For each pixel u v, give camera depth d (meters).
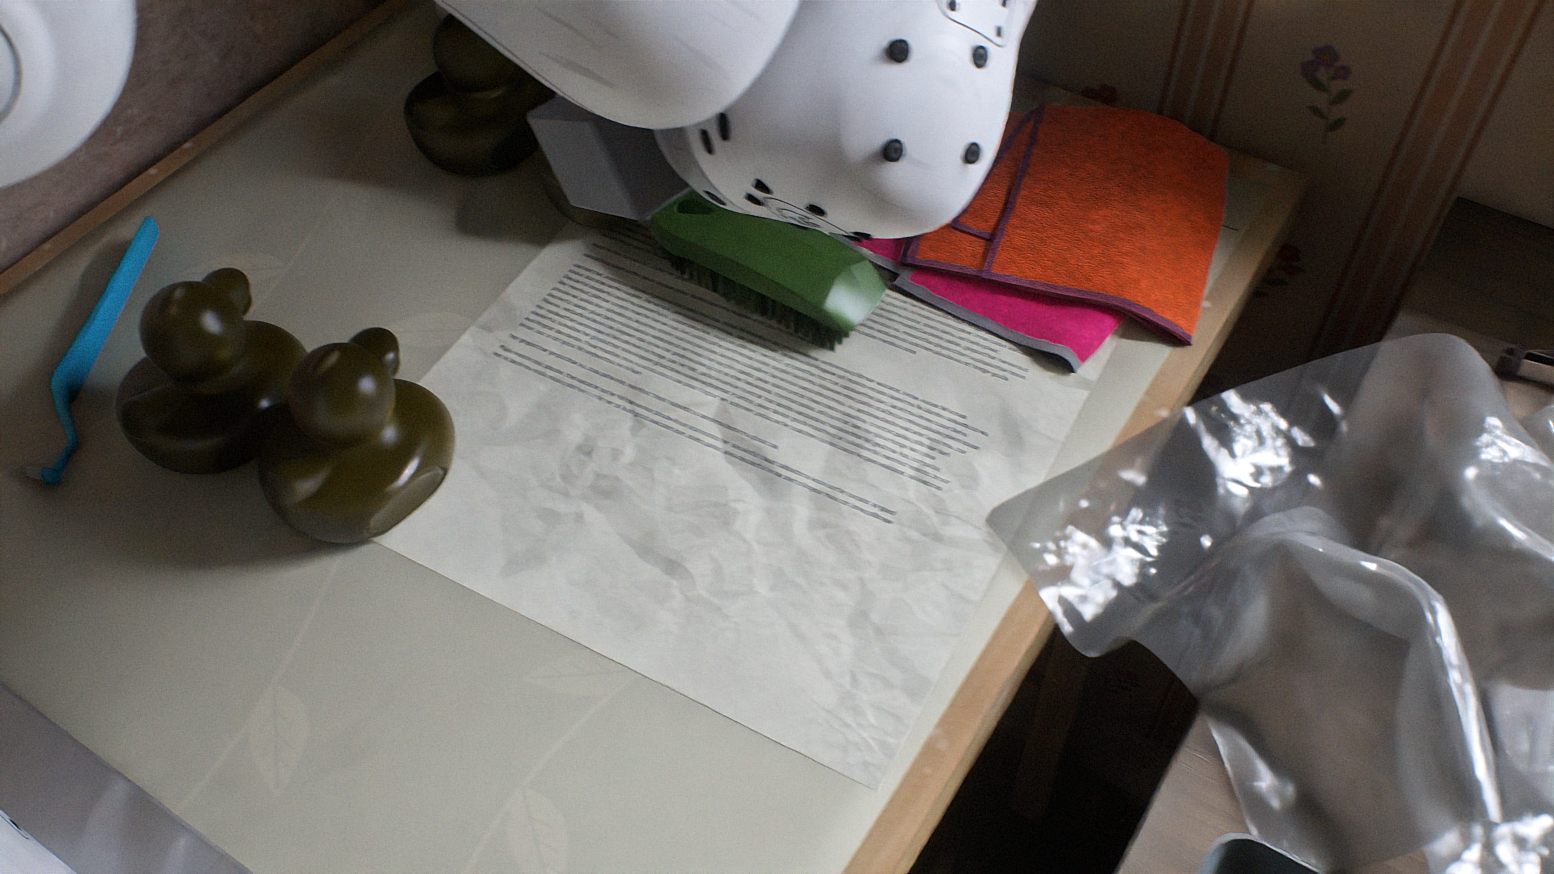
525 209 0.736
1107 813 1.346
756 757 0.530
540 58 0.308
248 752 0.537
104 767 0.522
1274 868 0.485
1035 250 0.677
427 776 0.528
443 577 0.587
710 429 0.635
